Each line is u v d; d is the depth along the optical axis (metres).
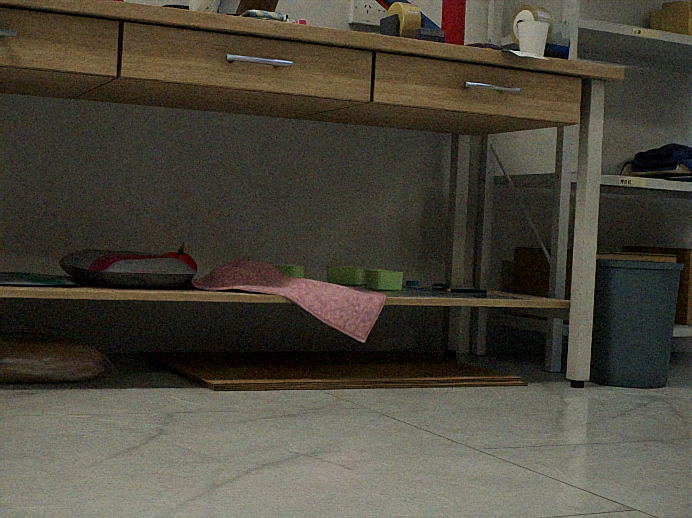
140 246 2.842
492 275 3.282
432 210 3.189
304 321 3.040
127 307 2.835
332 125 3.048
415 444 1.803
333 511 1.345
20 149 2.707
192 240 2.899
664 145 3.440
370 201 3.106
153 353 2.729
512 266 3.310
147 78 2.125
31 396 2.087
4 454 1.568
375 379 2.447
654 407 2.337
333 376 2.468
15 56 2.022
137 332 2.849
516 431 1.969
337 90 2.290
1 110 2.684
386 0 2.894
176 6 2.307
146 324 2.858
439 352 3.219
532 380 2.697
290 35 2.219
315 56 2.267
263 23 2.194
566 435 1.951
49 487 1.390
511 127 2.696
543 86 2.498
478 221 3.228
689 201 3.580
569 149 2.870
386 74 2.335
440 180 3.195
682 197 3.537
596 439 1.924
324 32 2.249
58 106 2.741
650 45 3.187
